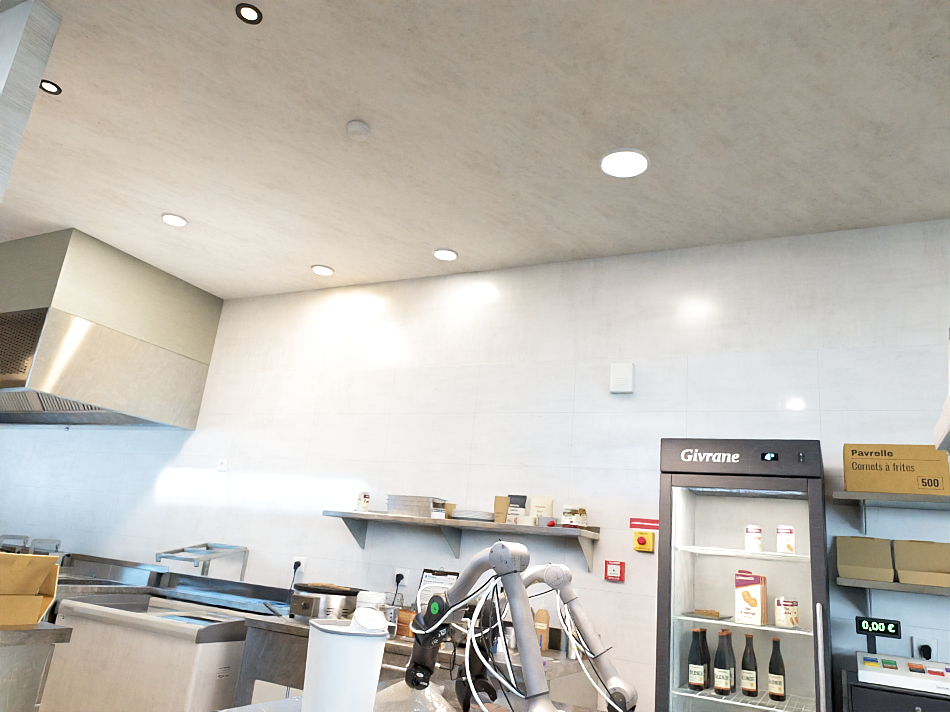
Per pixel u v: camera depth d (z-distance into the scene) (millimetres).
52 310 4137
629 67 2451
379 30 2398
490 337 4126
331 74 2648
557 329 3939
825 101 2519
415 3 2264
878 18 2137
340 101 2803
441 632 1632
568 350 3868
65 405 5215
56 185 3763
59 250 4275
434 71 2573
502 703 2315
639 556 3361
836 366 3216
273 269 4624
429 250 4091
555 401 3807
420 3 2262
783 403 3273
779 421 3257
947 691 2303
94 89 2890
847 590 2935
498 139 2947
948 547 2795
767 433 3265
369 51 2504
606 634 3322
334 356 4639
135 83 2823
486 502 3813
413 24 2355
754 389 3351
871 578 2731
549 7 2224
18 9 2437
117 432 5419
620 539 3426
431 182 3342
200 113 2981
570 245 3844
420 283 4492
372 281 4655
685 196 3236
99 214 4065
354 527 4003
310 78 2683
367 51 2506
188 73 2728
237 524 4579
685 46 2328
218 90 2813
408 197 3505
